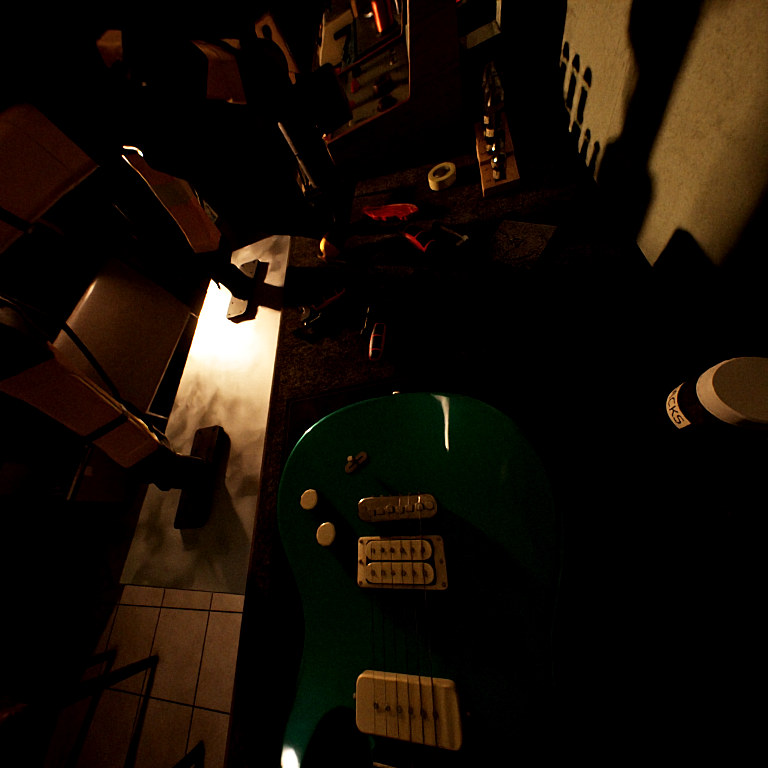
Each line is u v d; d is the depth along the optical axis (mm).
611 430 317
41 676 1110
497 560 260
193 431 647
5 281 2693
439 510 296
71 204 3389
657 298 356
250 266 821
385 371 459
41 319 1957
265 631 365
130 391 1427
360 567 290
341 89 452
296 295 620
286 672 338
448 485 305
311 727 250
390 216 592
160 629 1298
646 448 300
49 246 2125
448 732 212
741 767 208
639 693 238
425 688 227
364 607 279
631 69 342
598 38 387
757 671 222
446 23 489
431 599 263
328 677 263
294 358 546
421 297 493
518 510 272
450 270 493
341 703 251
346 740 294
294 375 528
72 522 1813
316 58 1205
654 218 353
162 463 467
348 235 598
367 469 346
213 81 418
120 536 1593
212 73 411
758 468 267
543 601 236
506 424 314
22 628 1409
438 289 486
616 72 367
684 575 255
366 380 466
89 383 372
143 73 275
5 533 1231
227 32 3392
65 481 1499
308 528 337
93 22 3285
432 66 535
